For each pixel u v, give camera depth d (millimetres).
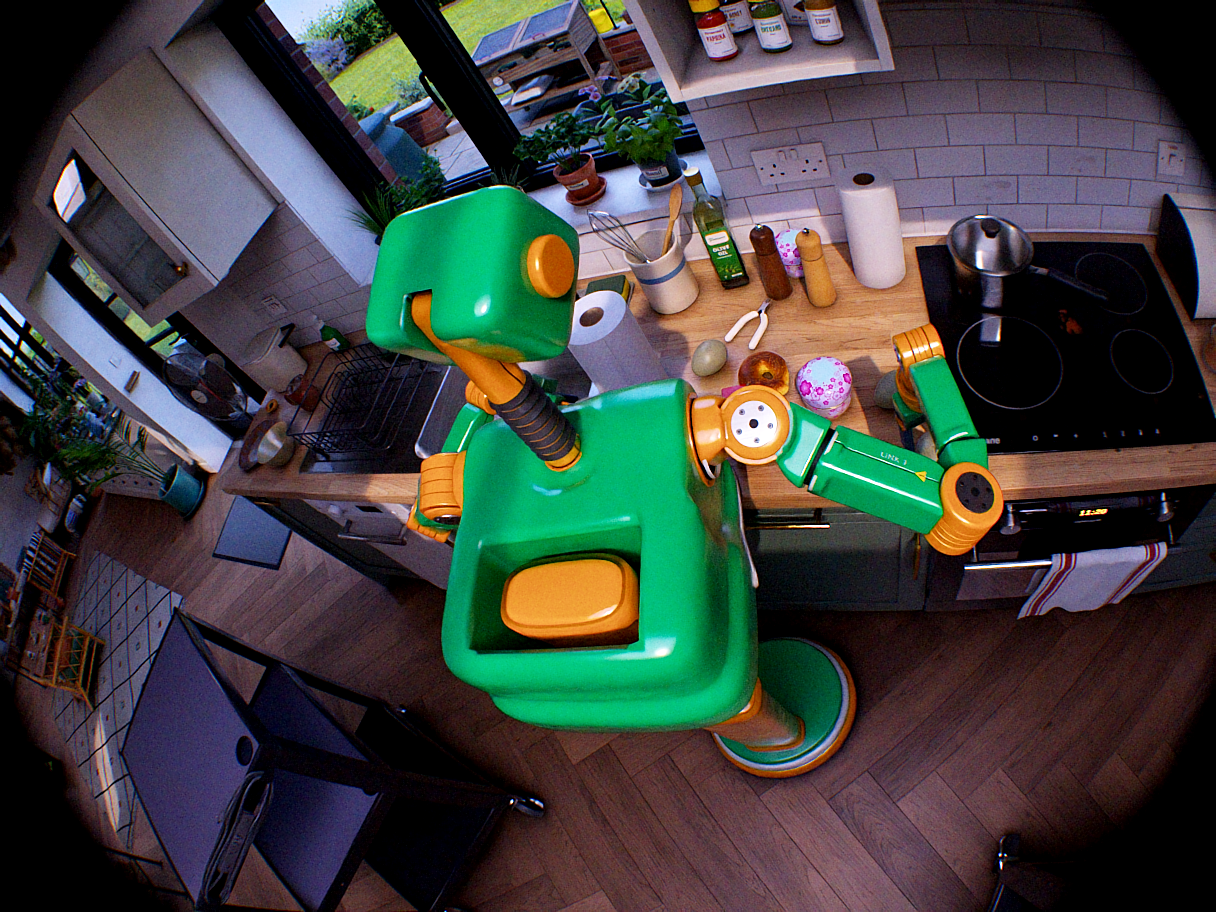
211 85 1105
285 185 1398
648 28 613
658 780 1586
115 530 4453
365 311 1788
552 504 563
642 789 1587
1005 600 1156
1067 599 956
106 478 2963
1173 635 1058
